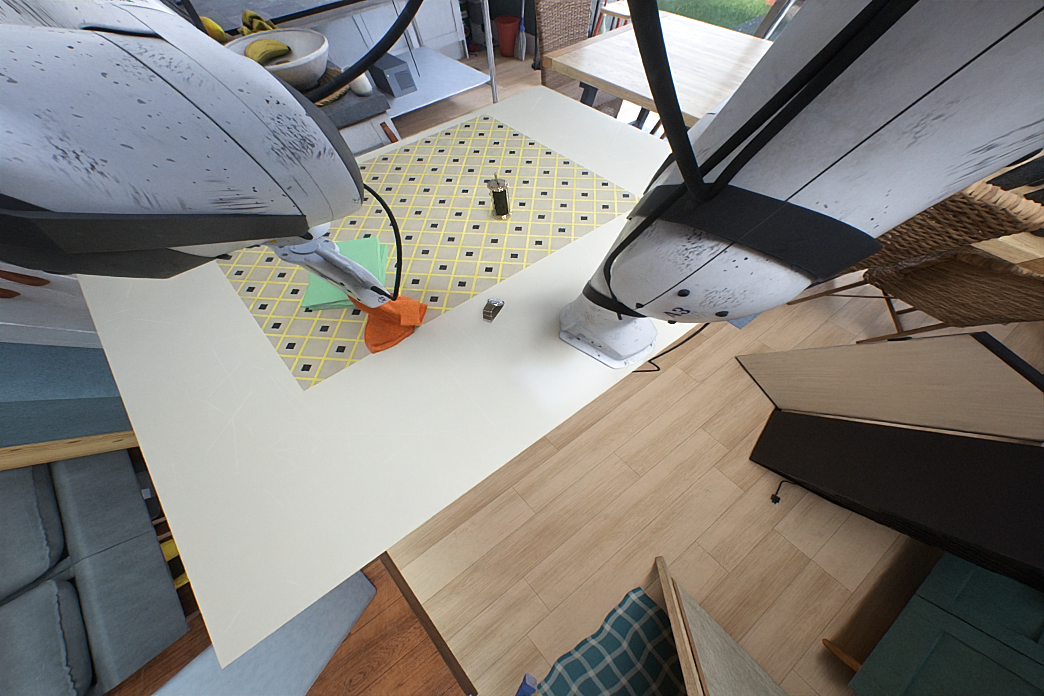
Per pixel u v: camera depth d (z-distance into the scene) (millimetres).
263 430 415
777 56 76
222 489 383
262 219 122
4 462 761
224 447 407
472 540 1001
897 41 58
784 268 91
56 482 867
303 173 122
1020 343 1254
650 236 115
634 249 123
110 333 496
